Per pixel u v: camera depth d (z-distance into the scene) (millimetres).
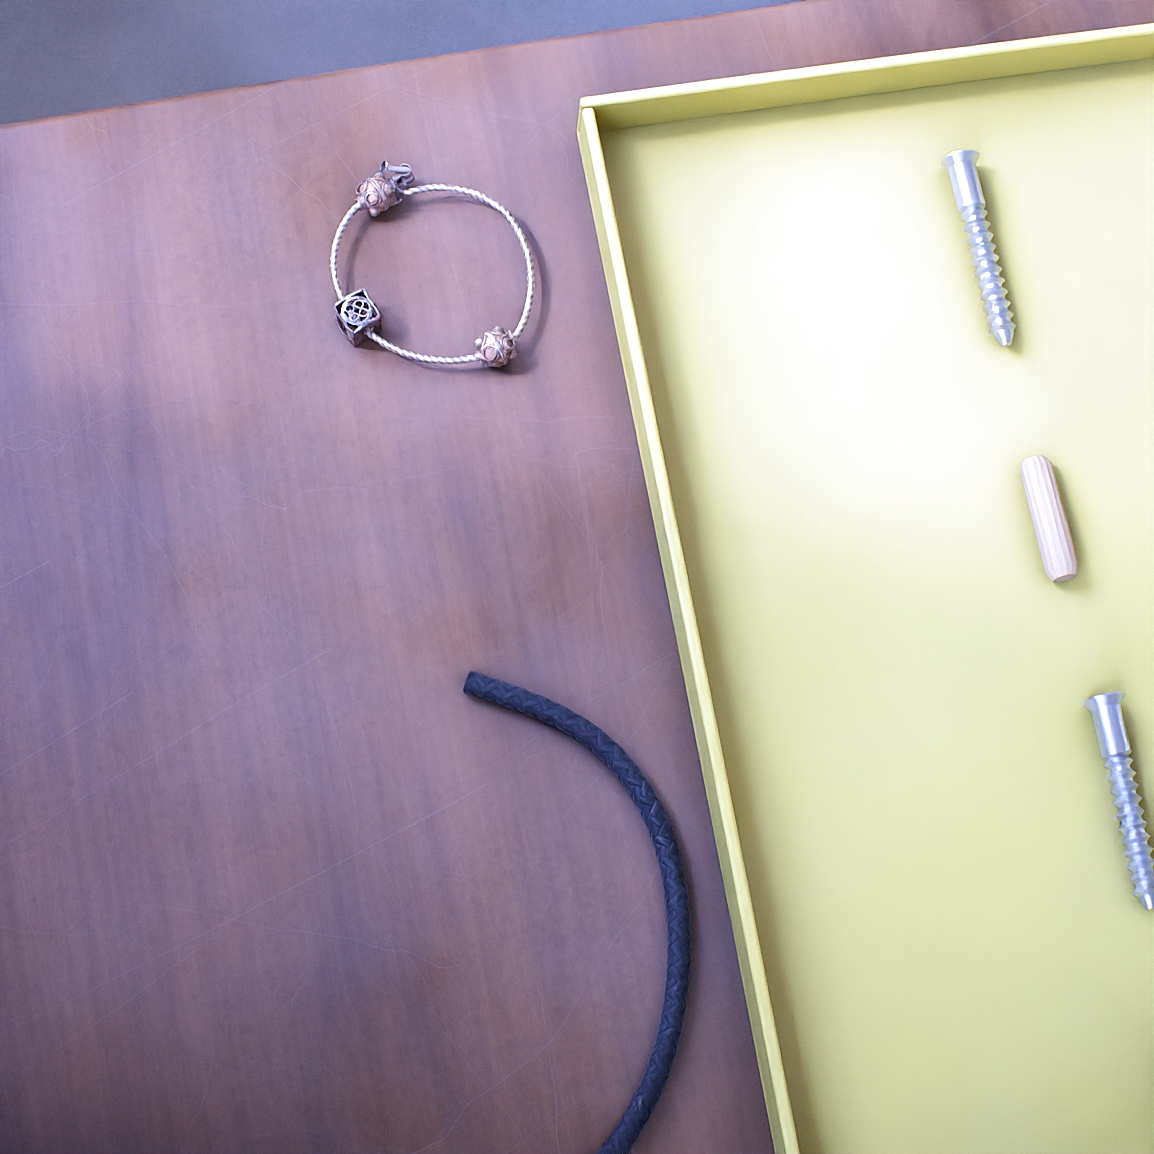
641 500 628
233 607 616
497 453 632
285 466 629
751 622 615
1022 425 635
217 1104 573
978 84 669
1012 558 622
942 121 665
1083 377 640
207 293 645
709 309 644
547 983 585
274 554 621
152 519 623
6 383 635
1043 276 650
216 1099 573
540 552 623
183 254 649
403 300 646
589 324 645
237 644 612
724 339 641
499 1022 582
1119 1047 580
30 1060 575
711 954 589
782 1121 558
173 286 645
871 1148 570
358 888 592
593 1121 574
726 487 627
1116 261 652
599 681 612
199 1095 573
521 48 672
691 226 652
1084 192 659
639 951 588
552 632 616
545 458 632
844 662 612
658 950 589
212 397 635
